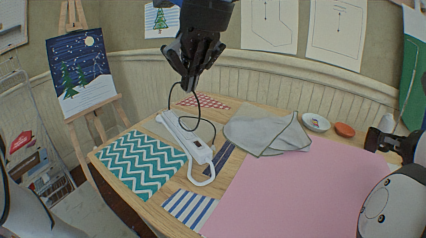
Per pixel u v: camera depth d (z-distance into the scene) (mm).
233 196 248
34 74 620
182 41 195
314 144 367
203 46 217
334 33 367
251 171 300
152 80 911
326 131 424
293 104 556
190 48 212
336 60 400
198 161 318
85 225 266
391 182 61
